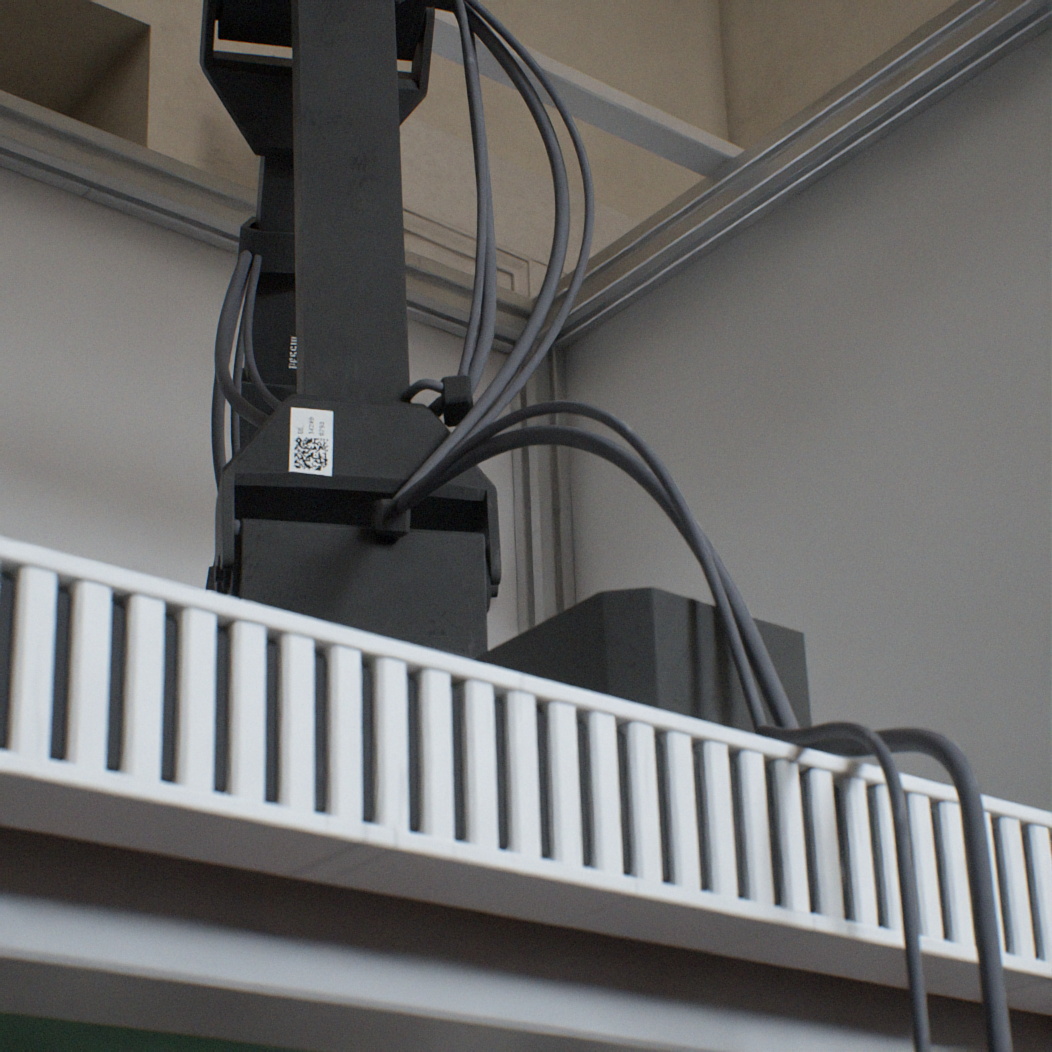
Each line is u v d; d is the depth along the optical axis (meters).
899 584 1.794
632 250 2.104
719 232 2.037
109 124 2.601
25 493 1.816
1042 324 1.732
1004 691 1.688
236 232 2.000
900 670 1.775
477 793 0.512
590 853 0.533
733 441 1.987
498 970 0.552
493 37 0.949
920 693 1.753
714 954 0.600
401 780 0.499
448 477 0.787
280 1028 0.541
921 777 1.735
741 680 0.630
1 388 1.832
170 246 1.988
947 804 0.617
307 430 0.828
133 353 1.927
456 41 1.840
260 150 1.021
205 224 2.001
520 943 0.559
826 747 0.610
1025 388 1.732
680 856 0.547
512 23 2.935
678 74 3.111
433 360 2.149
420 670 0.515
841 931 0.574
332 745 0.491
